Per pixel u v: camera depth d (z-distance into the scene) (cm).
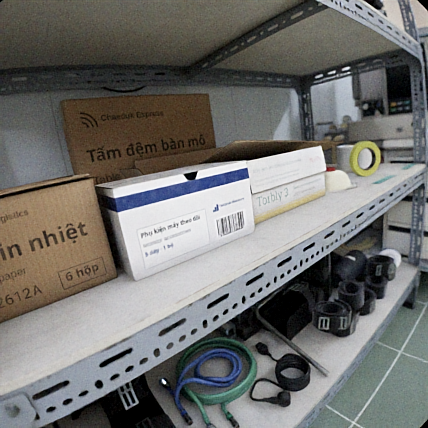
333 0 45.2
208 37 67.4
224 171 45.4
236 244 46.8
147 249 38.8
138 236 37.8
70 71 71.2
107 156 73.3
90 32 52.5
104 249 38.9
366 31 72.0
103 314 31.2
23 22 40.8
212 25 60.3
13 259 31.7
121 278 40.4
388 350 94.7
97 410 66.8
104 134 72.0
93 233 37.7
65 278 36.0
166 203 39.7
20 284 32.4
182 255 42.6
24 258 32.5
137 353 29.1
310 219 53.9
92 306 33.3
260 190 54.8
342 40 79.9
